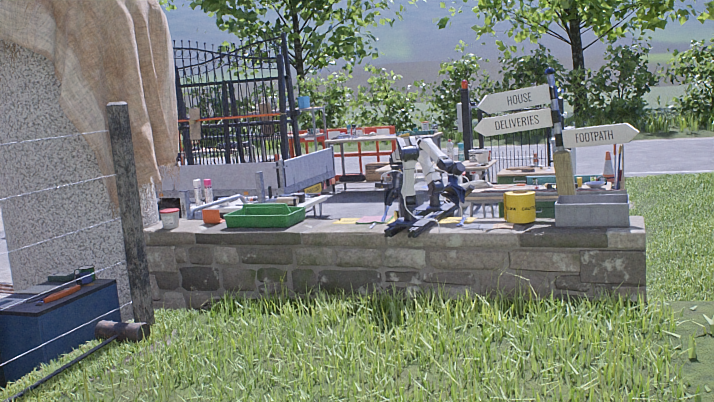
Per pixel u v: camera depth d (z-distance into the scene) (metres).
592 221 3.458
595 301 3.420
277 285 4.048
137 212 3.612
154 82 4.384
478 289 3.648
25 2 3.906
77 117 3.962
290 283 4.028
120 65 4.186
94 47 4.044
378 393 2.651
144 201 4.544
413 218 3.700
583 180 5.720
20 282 4.381
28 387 2.990
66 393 2.973
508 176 7.189
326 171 9.479
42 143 4.154
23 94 4.112
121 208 3.591
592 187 5.453
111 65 4.197
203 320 3.790
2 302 3.661
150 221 4.601
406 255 3.734
